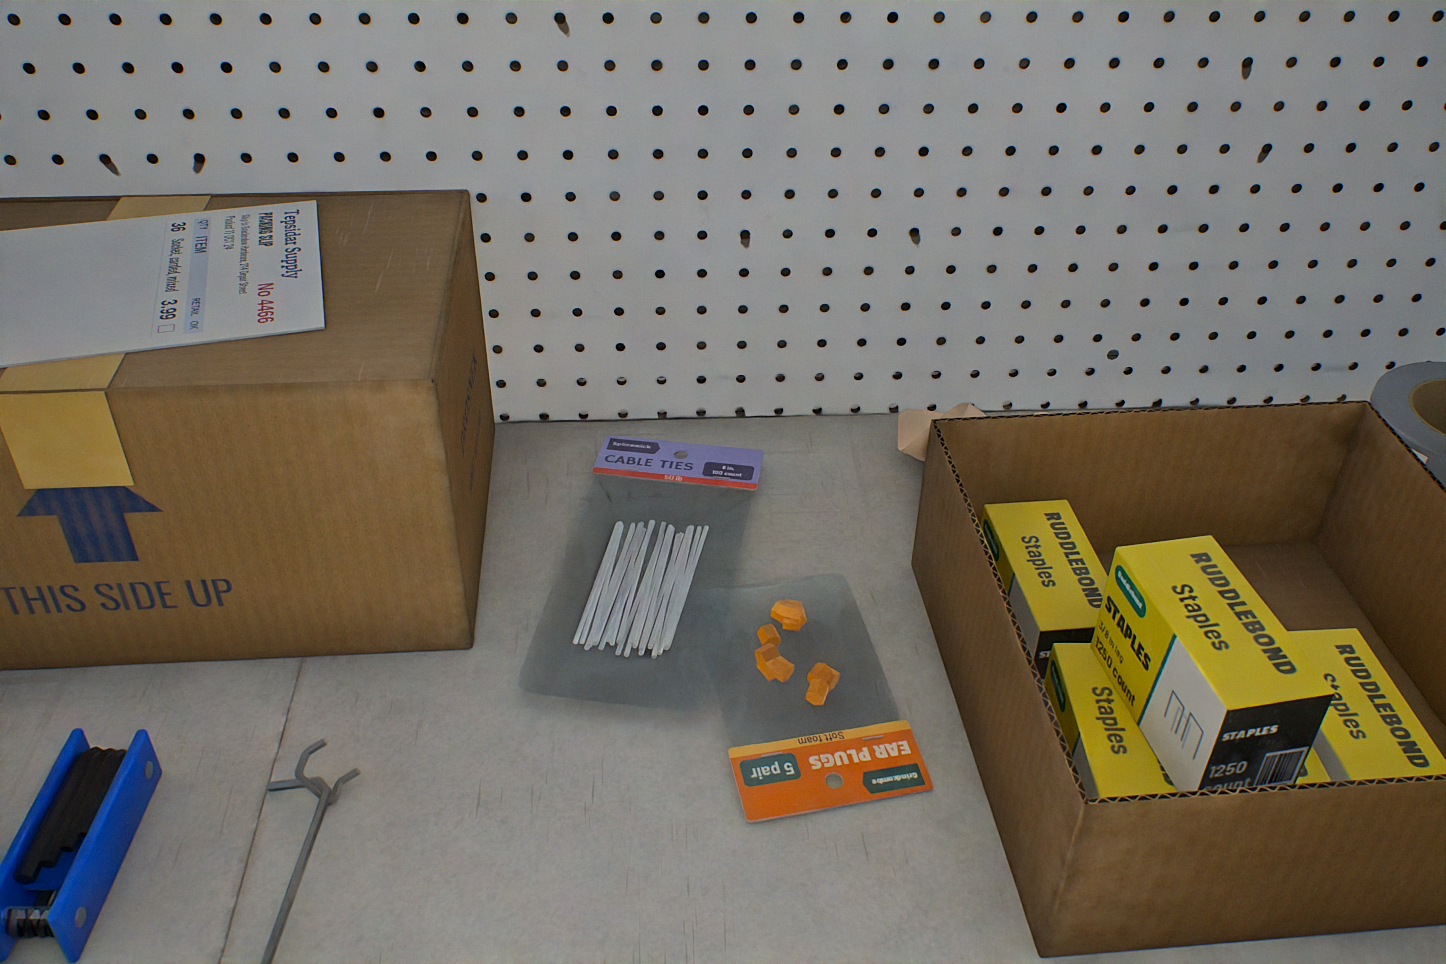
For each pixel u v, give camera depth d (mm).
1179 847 493
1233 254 795
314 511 604
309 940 533
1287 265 802
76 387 559
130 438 572
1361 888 523
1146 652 535
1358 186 772
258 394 564
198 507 597
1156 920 522
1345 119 746
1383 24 713
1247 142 750
